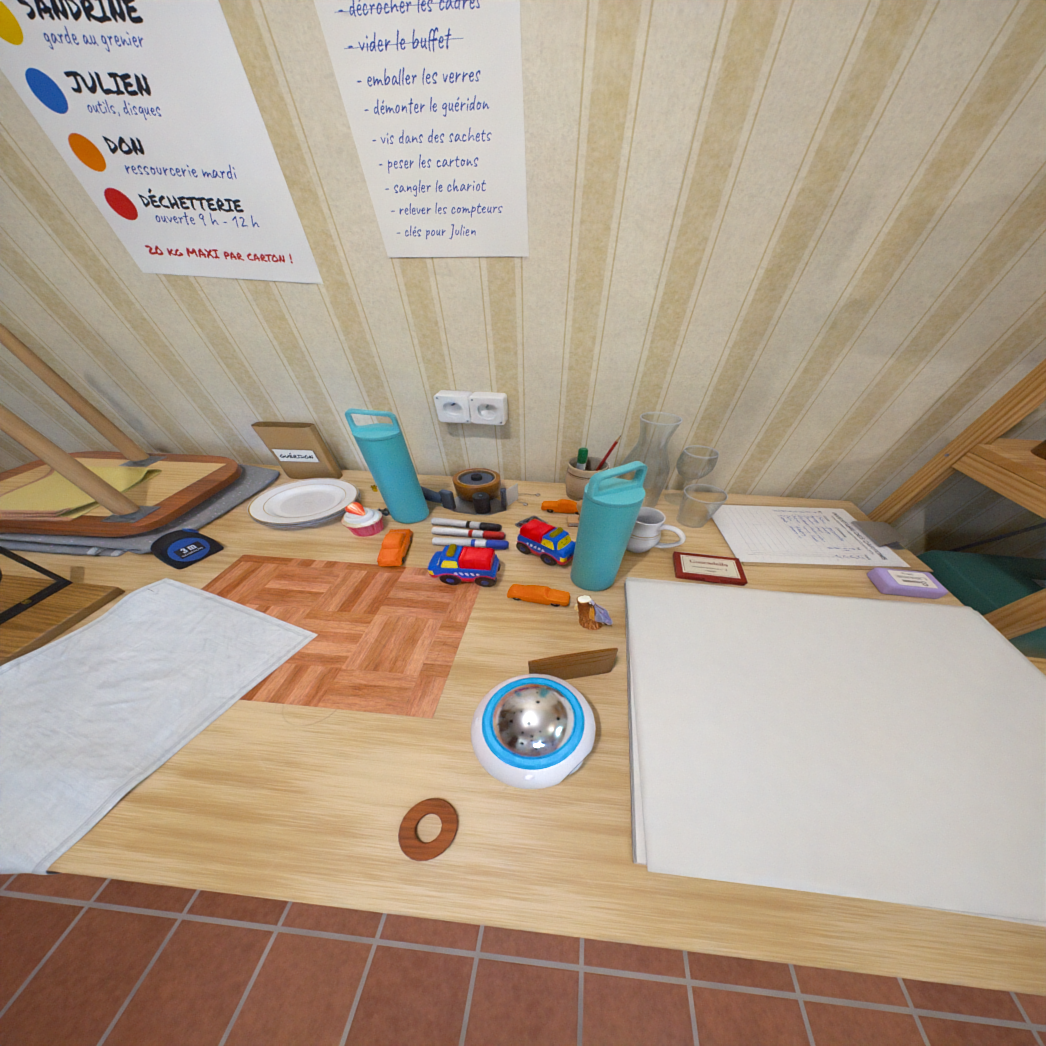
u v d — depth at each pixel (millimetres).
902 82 372
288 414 774
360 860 301
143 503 632
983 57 357
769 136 409
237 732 380
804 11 345
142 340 669
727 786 329
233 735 378
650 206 464
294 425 739
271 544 632
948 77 368
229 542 633
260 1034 612
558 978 668
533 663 387
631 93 393
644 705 388
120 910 723
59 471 513
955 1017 644
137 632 475
